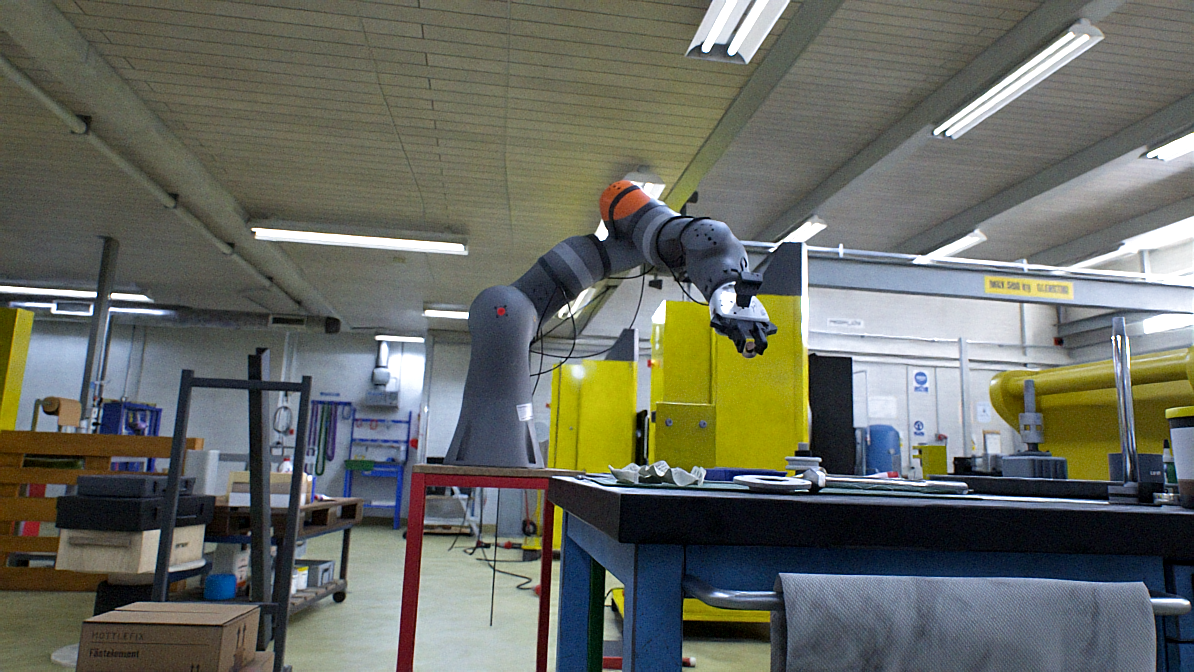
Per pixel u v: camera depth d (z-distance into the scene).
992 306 11.568
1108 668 0.666
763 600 0.649
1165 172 7.606
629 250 1.941
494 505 9.992
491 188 4.841
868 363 11.111
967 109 5.773
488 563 6.897
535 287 1.918
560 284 1.872
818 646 0.628
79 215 5.748
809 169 7.876
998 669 0.653
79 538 3.239
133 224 5.927
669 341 4.580
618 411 7.675
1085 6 4.617
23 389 9.381
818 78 6.053
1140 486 1.112
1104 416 2.336
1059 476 1.933
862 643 0.633
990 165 7.600
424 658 3.581
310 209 5.396
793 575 0.661
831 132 7.002
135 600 3.407
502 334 1.783
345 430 10.489
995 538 0.746
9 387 5.191
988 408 11.278
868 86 6.147
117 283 8.101
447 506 9.901
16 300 8.153
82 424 5.878
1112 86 6.001
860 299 11.260
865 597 0.654
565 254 1.881
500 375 1.788
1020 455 1.988
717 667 3.623
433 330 10.183
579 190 4.816
